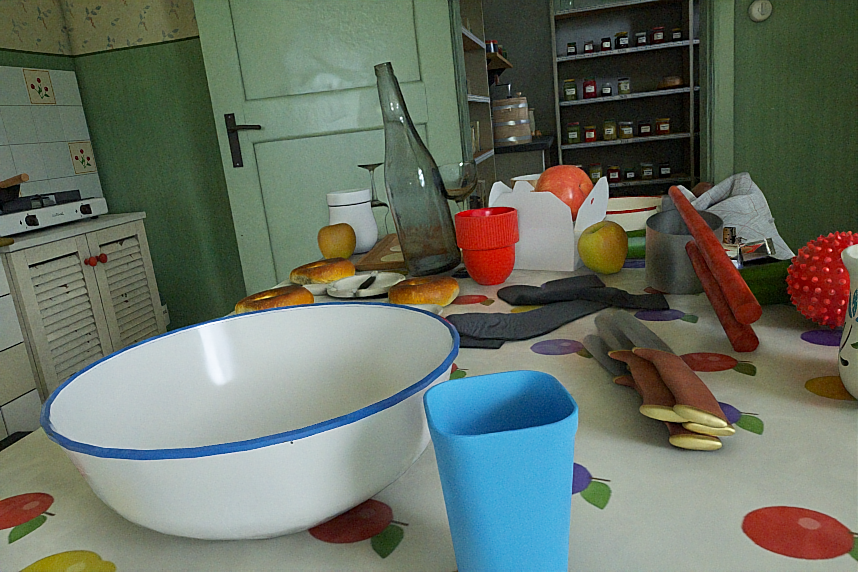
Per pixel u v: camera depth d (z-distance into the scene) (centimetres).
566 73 519.5
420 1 252.0
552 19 482.2
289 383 53.4
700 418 40.1
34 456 52.7
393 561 35.0
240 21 255.1
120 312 240.2
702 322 66.3
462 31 301.7
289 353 53.9
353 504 35.7
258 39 256.8
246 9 254.1
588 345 62.8
